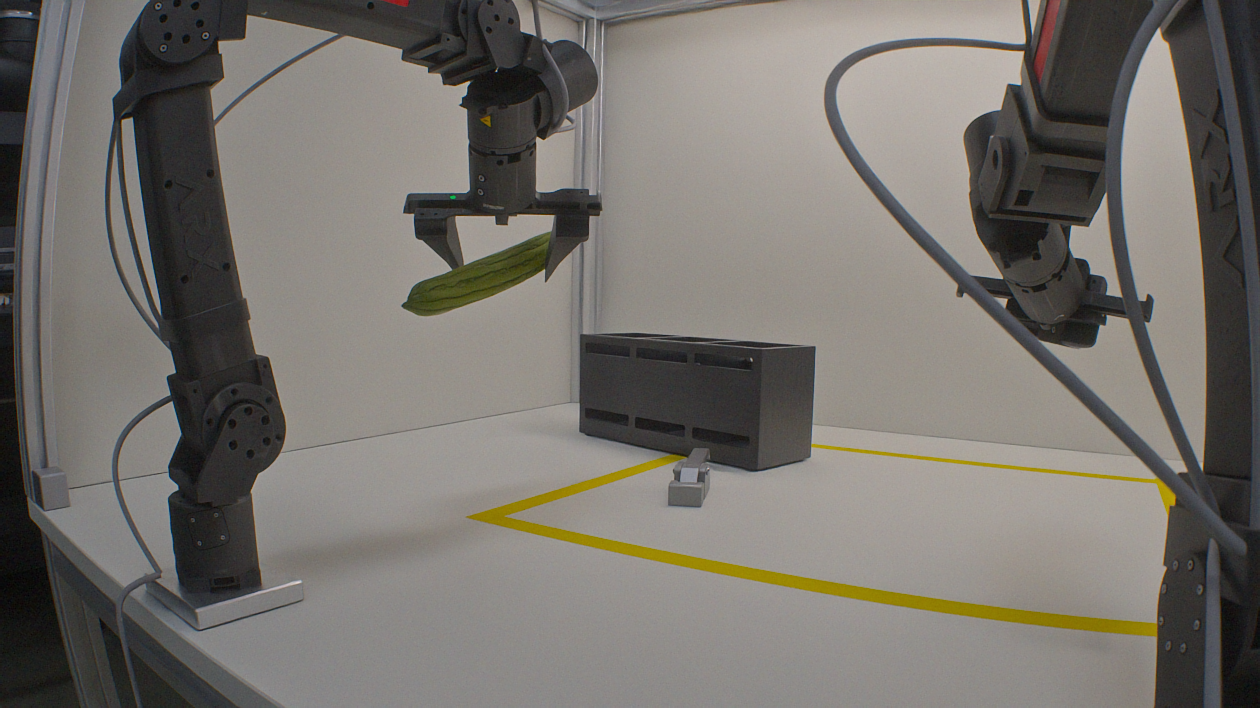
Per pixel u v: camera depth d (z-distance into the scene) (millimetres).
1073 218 452
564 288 1445
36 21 1970
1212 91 188
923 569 588
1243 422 183
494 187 649
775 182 1273
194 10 394
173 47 390
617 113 1424
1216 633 156
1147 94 919
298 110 939
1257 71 169
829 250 1235
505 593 542
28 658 1546
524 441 1099
